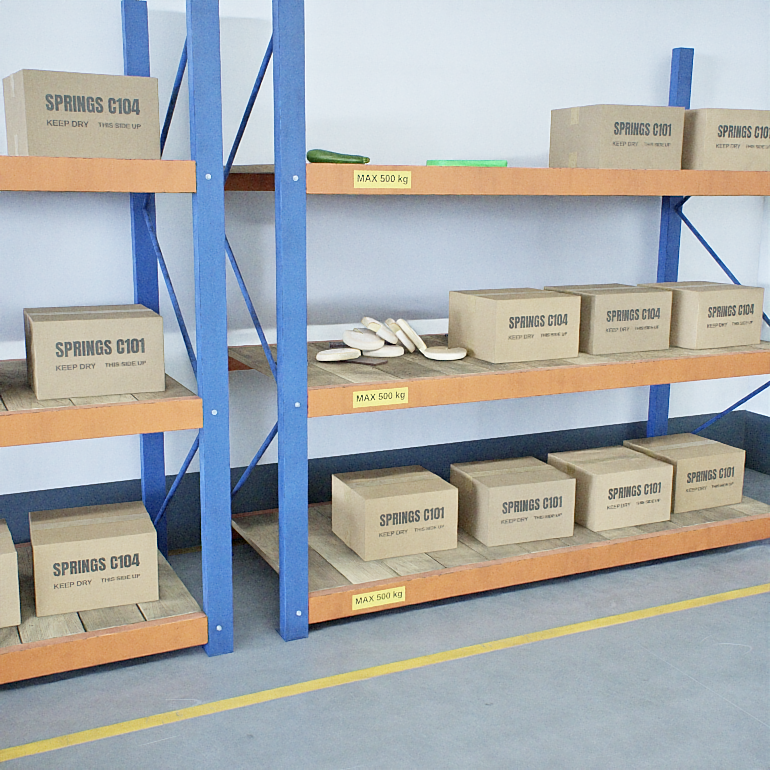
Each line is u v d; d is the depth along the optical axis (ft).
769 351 11.406
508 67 12.485
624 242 13.742
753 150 11.237
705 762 7.532
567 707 8.275
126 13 10.109
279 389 8.999
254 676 8.726
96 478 11.177
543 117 12.832
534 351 10.607
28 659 8.363
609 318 11.018
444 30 12.024
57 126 8.047
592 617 9.992
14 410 8.087
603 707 8.285
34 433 8.053
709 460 12.029
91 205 10.634
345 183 8.817
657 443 12.542
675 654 9.237
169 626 8.849
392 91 11.875
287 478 9.085
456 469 11.370
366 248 12.091
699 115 11.033
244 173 10.947
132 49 10.193
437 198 12.384
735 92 14.100
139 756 7.518
